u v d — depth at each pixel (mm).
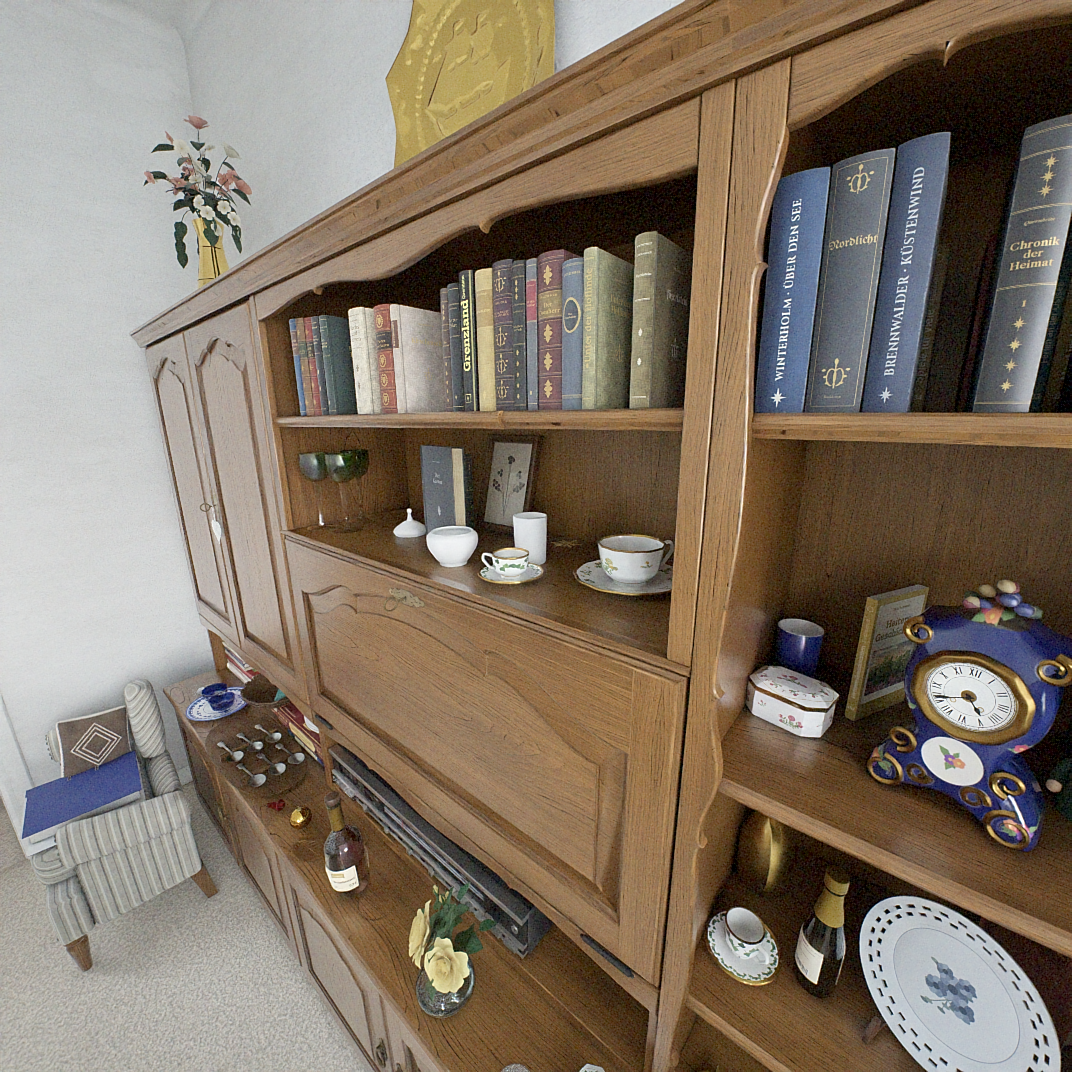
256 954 1596
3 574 1765
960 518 636
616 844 668
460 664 811
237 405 1234
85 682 2009
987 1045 522
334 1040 1365
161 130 1907
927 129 500
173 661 2260
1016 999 506
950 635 456
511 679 738
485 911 953
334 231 767
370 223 709
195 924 1690
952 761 469
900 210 369
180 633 2266
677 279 545
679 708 548
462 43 1001
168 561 2183
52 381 1789
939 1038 562
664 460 901
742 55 369
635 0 772
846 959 690
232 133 1778
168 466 1837
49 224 1709
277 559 1265
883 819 485
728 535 468
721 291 428
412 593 861
